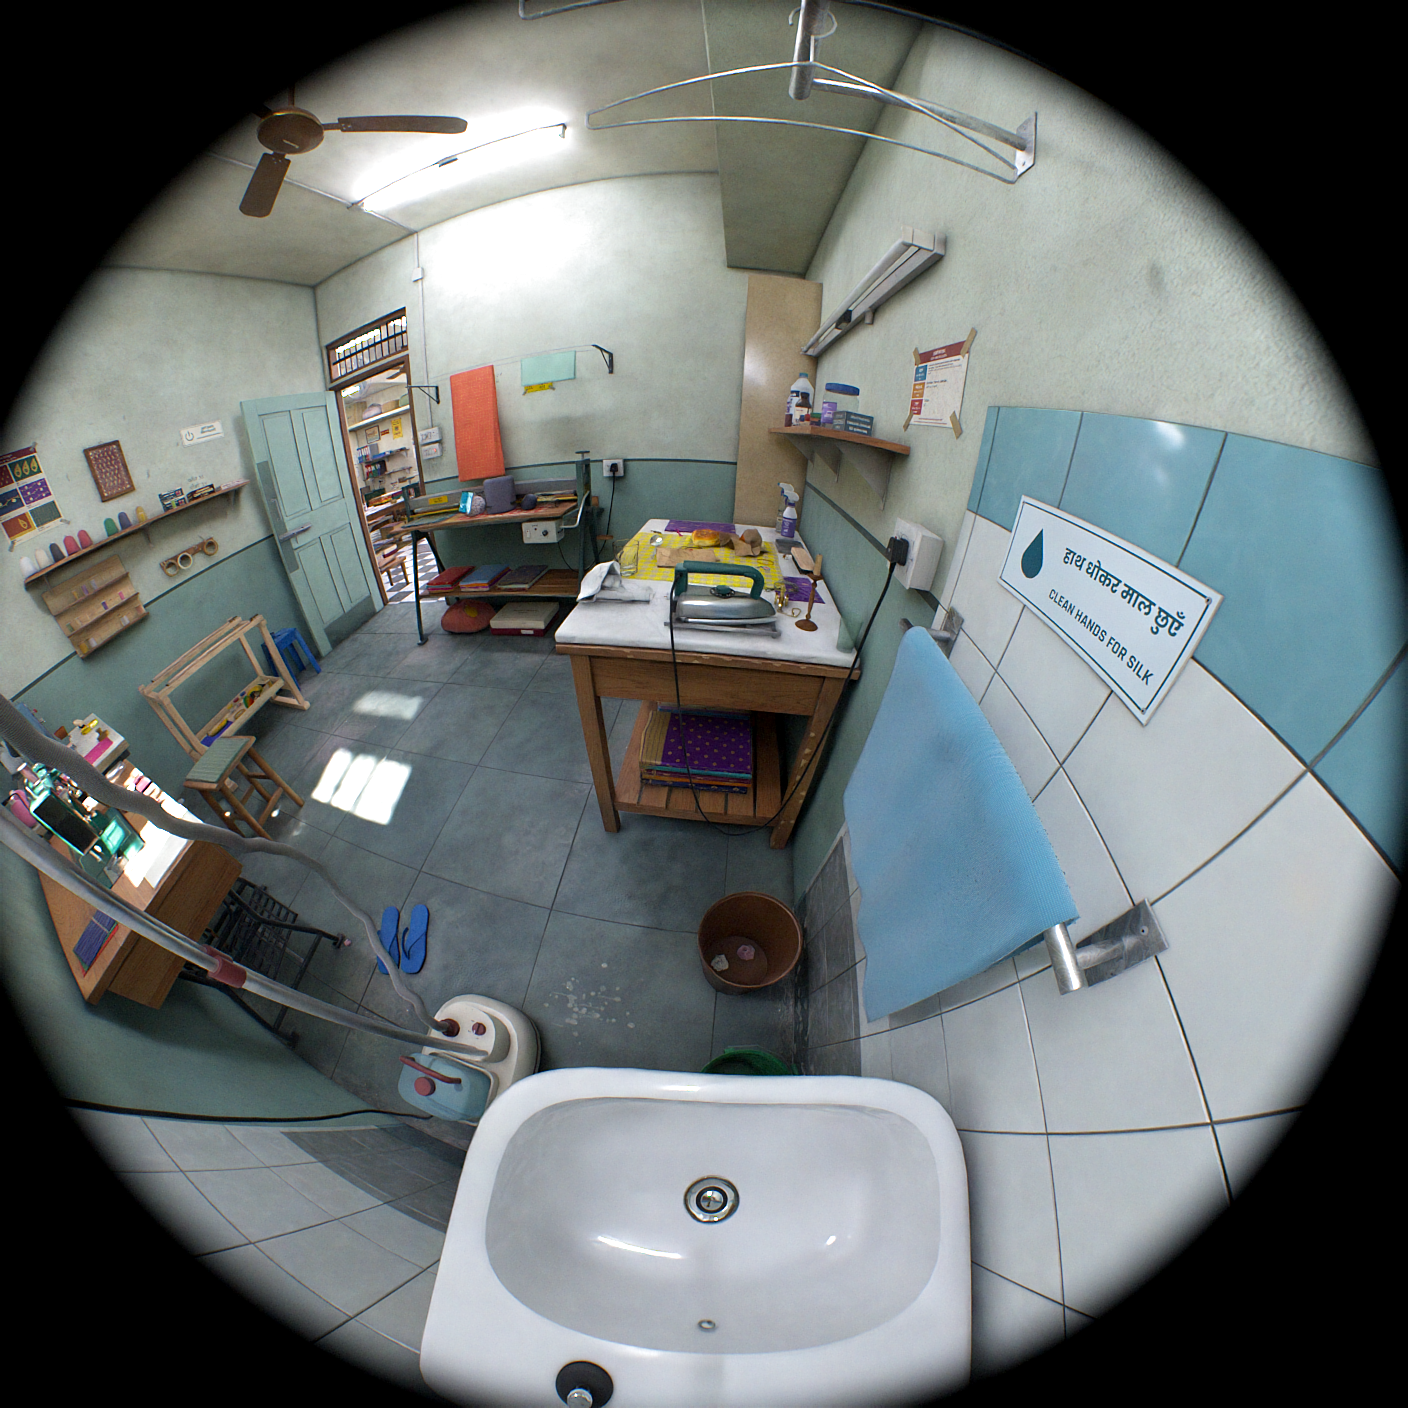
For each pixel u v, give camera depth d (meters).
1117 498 0.173
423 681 2.092
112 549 0.596
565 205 1.039
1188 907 0.102
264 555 1.653
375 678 2.107
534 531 1.883
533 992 0.932
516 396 1.879
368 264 1.082
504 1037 0.674
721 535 1.414
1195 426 0.086
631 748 1.500
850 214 0.566
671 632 0.856
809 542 1.528
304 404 1.471
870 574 0.833
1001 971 0.265
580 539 2.092
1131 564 0.171
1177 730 0.137
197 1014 0.348
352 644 2.458
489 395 1.752
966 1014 0.290
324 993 0.744
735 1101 0.255
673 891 1.246
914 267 0.359
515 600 2.861
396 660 2.272
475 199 0.886
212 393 0.843
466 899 1.140
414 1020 0.778
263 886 0.936
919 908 0.344
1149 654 0.161
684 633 0.908
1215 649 0.106
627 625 0.931
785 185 0.584
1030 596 0.305
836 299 0.868
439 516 1.975
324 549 2.113
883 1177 0.212
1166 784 0.141
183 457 0.841
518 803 1.486
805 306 1.080
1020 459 0.288
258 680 1.656
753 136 0.375
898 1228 0.149
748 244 1.043
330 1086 0.502
